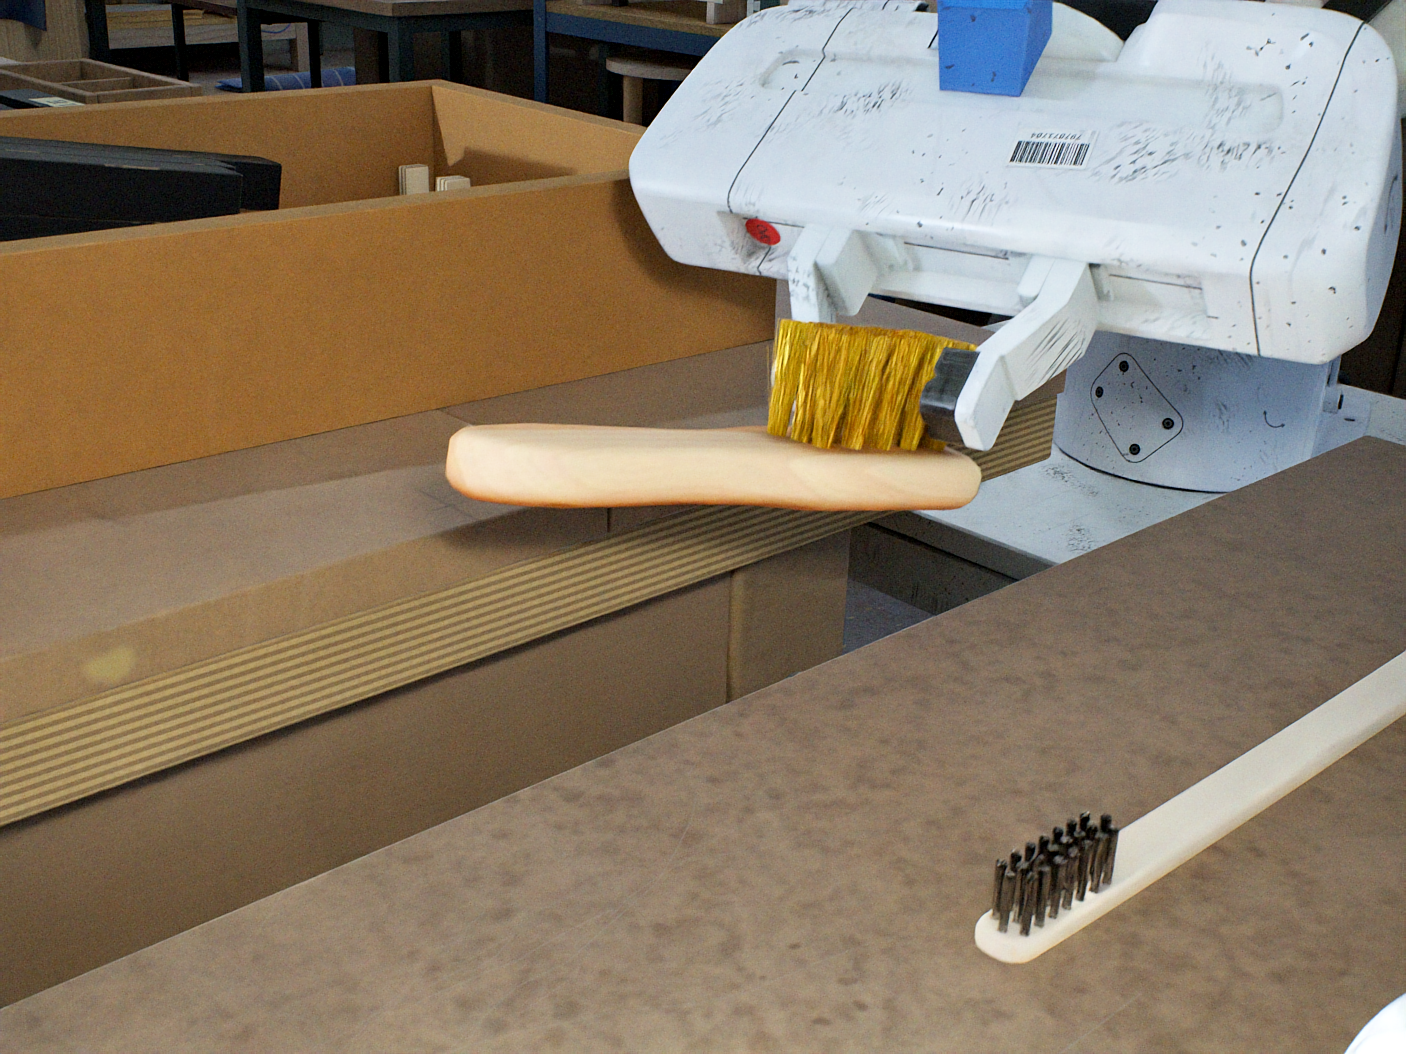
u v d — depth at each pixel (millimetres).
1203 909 333
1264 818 365
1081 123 414
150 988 300
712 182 450
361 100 816
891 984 308
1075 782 377
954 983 309
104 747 445
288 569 471
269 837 570
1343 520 531
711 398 626
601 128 738
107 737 445
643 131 725
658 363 666
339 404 577
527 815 357
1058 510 858
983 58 416
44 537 486
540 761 649
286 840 576
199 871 555
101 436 526
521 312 615
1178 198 390
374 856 341
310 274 555
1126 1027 299
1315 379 882
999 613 458
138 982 302
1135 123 408
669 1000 302
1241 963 317
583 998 302
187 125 764
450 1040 290
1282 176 383
